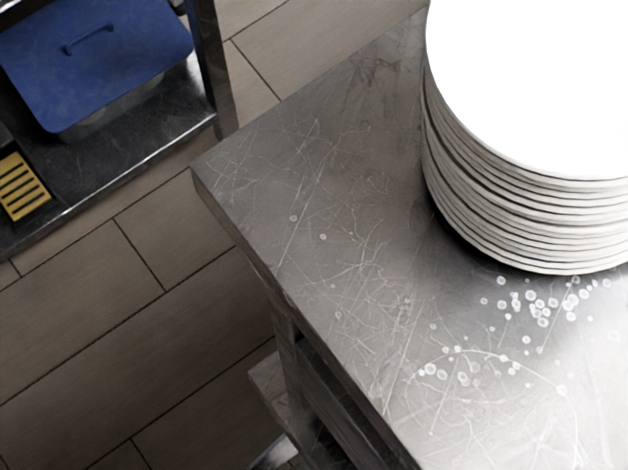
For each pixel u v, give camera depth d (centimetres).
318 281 80.6
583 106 70.3
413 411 76.9
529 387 77.1
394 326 79.1
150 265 269.3
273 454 126.0
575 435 75.8
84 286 268.2
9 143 253.0
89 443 254.7
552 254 76.1
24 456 254.4
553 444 75.7
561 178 68.3
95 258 270.6
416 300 79.7
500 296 79.5
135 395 258.1
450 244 81.1
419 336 78.8
